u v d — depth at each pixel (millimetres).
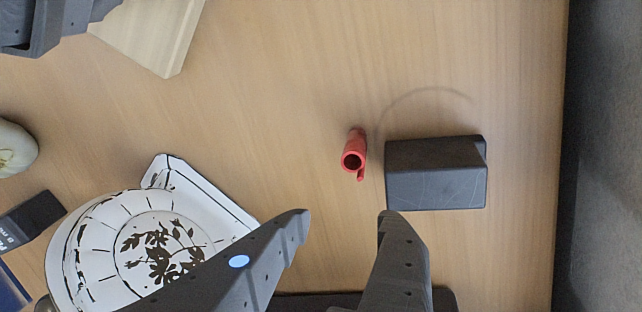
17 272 324
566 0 162
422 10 173
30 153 235
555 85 178
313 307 252
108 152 243
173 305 72
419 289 74
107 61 213
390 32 180
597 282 217
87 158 249
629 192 172
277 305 262
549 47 171
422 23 175
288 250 106
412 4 172
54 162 256
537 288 235
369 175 218
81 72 219
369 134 206
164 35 183
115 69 214
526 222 215
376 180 219
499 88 183
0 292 380
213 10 189
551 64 174
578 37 200
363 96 197
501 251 227
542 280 232
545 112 184
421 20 175
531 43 171
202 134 224
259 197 239
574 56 208
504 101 185
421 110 195
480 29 172
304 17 183
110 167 249
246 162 228
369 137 207
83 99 228
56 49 215
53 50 215
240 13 187
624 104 167
